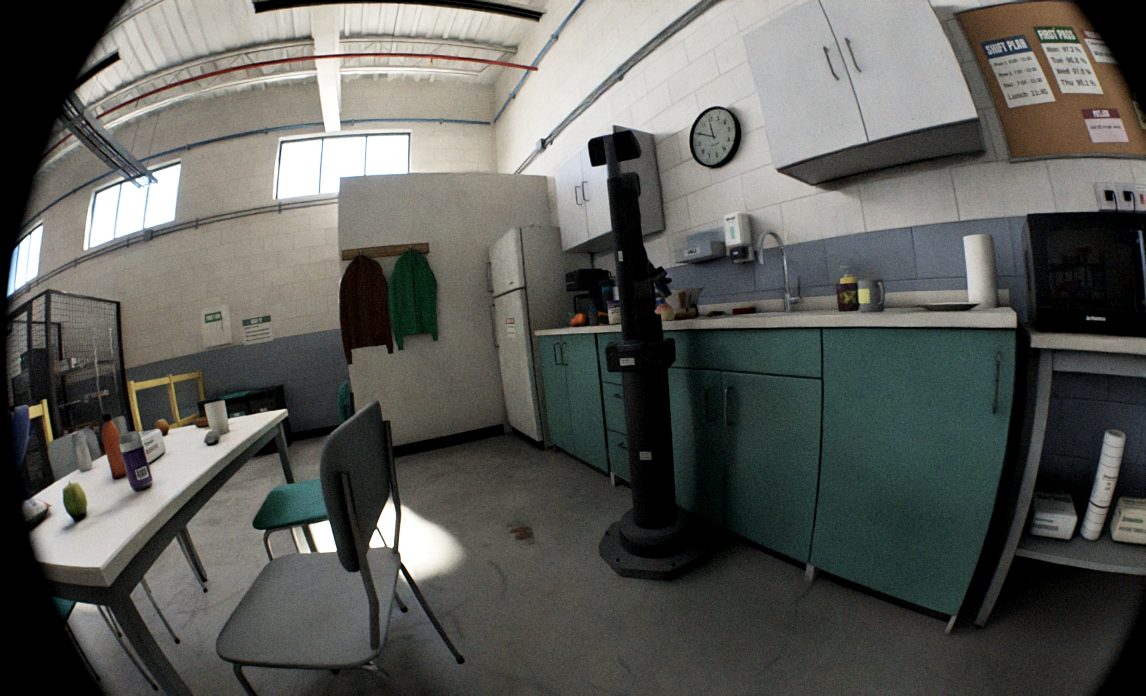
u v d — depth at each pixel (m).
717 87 1.689
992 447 0.574
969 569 0.597
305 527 1.298
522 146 3.932
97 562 0.135
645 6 1.931
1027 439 0.734
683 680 0.794
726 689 0.735
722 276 1.963
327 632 0.484
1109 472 0.334
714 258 1.987
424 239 2.958
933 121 0.705
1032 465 0.514
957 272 0.964
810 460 1.051
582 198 2.428
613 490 2.091
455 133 4.356
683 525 1.389
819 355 0.992
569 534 1.659
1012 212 0.723
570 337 2.274
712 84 1.710
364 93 3.608
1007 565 0.540
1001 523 0.799
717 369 1.347
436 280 3.044
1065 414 0.631
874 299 0.917
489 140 4.617
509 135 4.236
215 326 2.842
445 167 4.345
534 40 3.356
